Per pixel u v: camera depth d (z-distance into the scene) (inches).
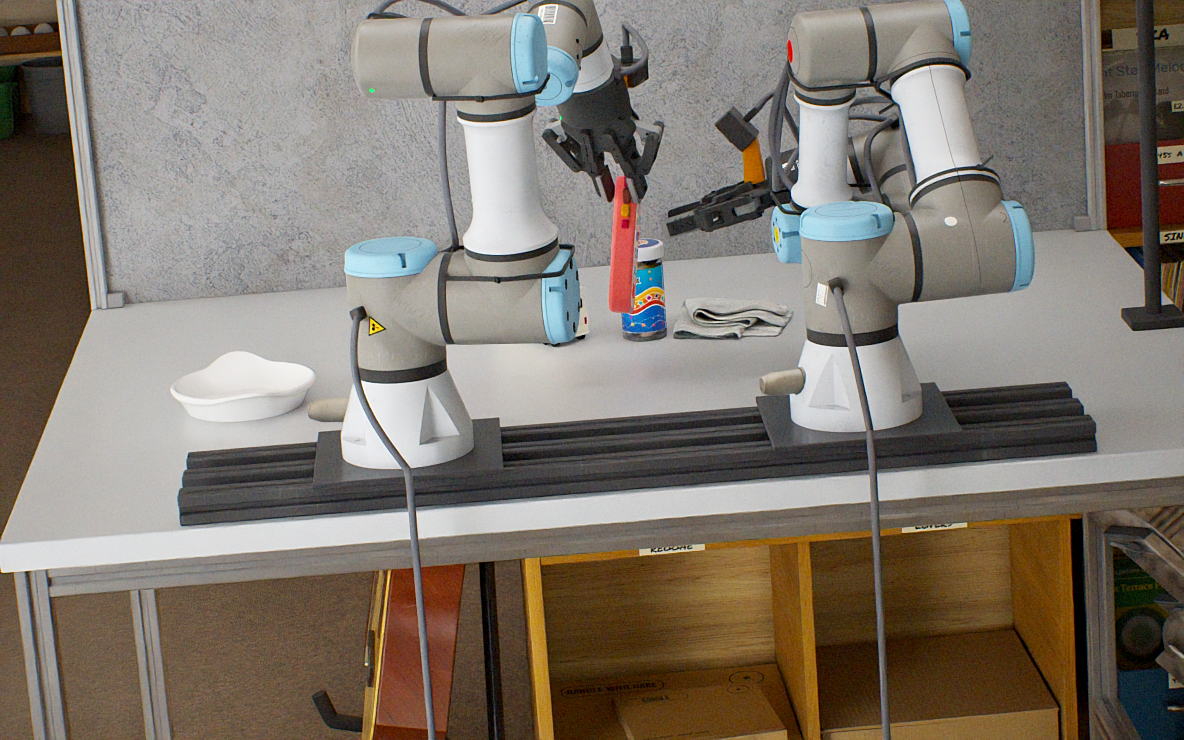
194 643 209.40
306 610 214.05
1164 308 144.08
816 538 170.47
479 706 195.14
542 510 125.10
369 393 125.72
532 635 170.69
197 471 127.85
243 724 195.01
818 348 126.47
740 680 184.76
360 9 157.37
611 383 140.38
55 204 344.40
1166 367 136.75
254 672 203.48
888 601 187.38
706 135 159.72
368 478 124.50
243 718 195.97
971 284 126.28
